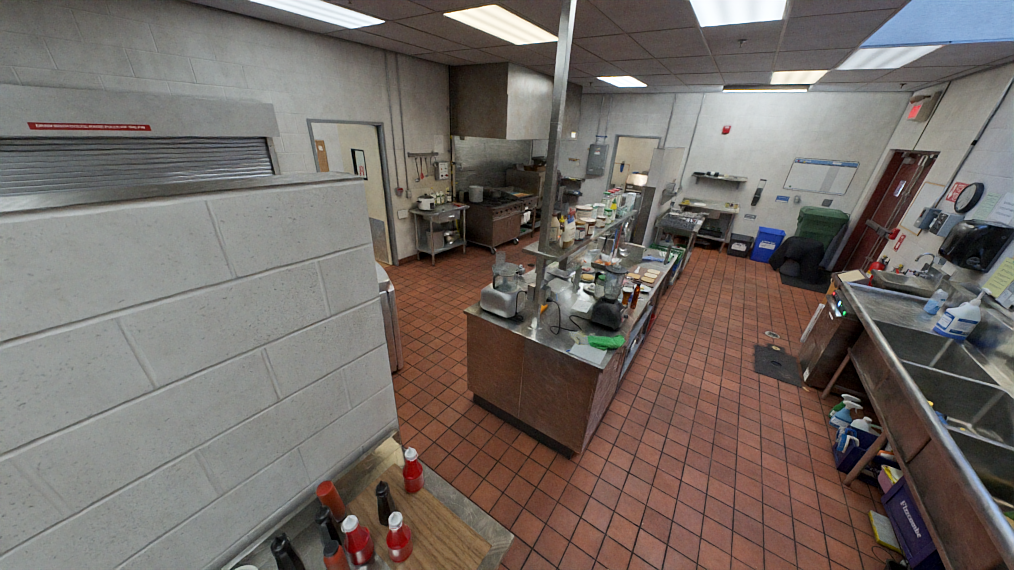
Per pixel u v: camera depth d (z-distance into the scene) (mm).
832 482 2297
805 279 5590
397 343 2971
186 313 723
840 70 3981
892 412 2042
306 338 973
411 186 5191
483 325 2402
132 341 663
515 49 3860
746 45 3173
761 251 6373
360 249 1036
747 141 6409
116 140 2621
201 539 889
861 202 5654
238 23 3019
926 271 3210
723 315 4422
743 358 3568
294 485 1087
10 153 2250
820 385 3118
